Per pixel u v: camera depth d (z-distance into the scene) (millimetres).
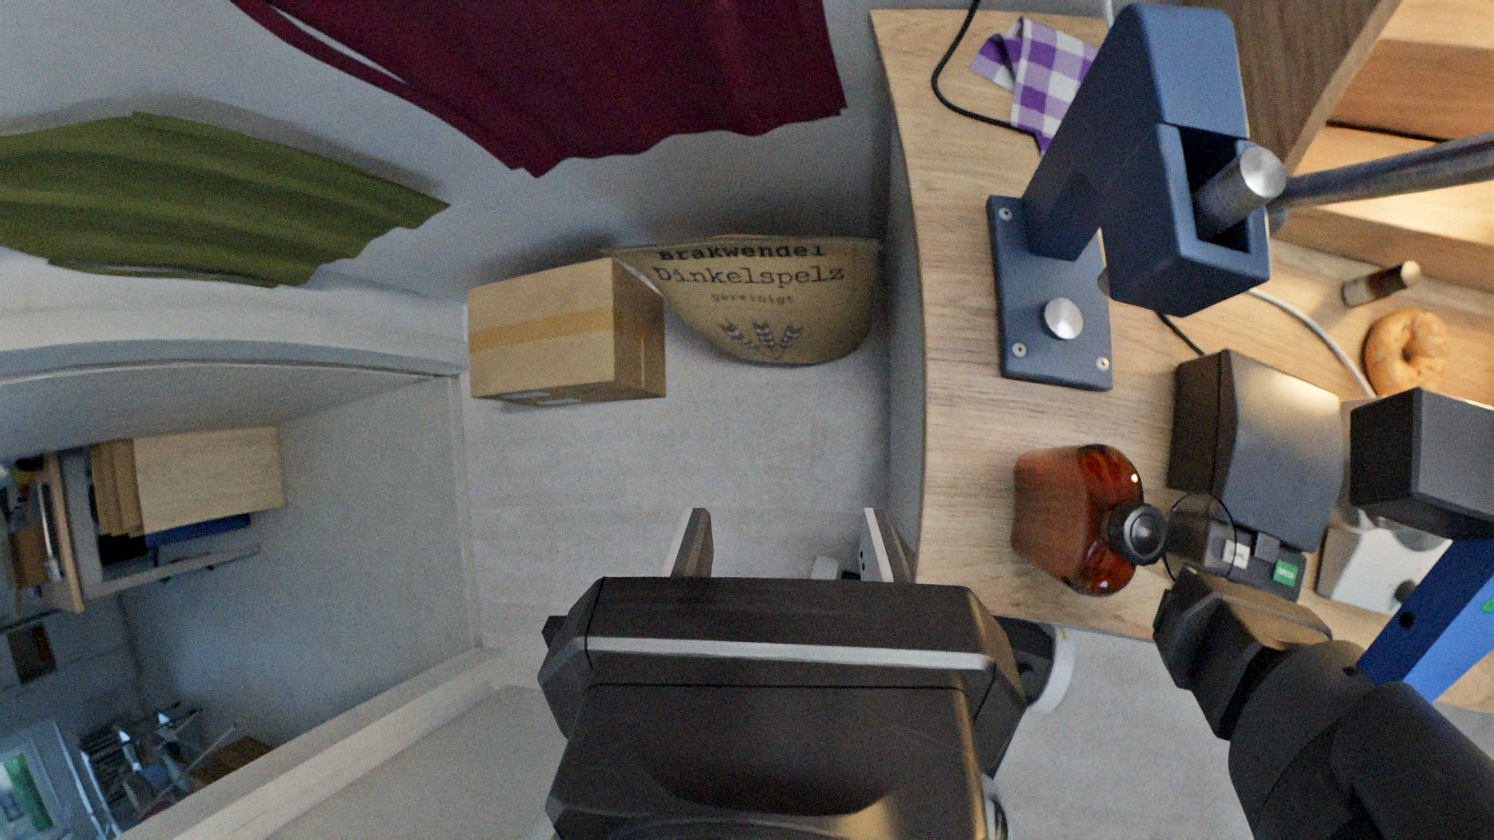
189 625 2823
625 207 758
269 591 2227
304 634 2189
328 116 396
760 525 1191
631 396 1162
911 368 583
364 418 1627
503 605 1619
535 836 1013
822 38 240
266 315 786
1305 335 134
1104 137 102
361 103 387
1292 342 145
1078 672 925
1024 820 1083
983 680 93
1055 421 311
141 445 1373
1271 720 95
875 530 147
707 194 696
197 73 240
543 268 1052
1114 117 88
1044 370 288
